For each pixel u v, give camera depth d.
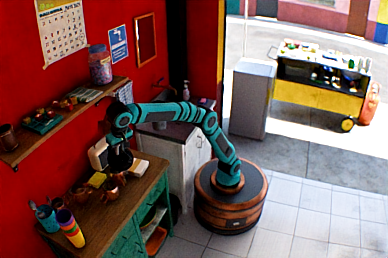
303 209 2.280
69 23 1.133
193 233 2.121
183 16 2.015
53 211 1.115
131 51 1.695
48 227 1.094
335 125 3.468
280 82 3.440
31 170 1.107
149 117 1.098
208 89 2.361
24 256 1.081
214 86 2.321
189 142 1.967
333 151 2.981
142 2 1.653
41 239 1.204
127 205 1.313
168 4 1.937
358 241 1.880
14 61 0.898
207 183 2.014
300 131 3.354
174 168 2.031
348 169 2.693
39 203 1.179
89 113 1.453
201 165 2.407
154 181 1.476
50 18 1.012
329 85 3.264
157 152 2.010
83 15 1.206
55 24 1.052
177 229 2.157
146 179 1.476
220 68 2.302
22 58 0.935
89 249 1.073
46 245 1.244
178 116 1.233
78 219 1.216
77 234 1.019
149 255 1.801
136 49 1.723
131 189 1.410
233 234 2.009
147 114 1.077
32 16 0.915
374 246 1.801
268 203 2.374
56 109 1.115
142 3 1.656
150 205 1.489
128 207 1.302
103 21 1.363
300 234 2.047
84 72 1.336
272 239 2.033
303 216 2.210
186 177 2.081
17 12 0.837
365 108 3.336
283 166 2.798
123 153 1.187
